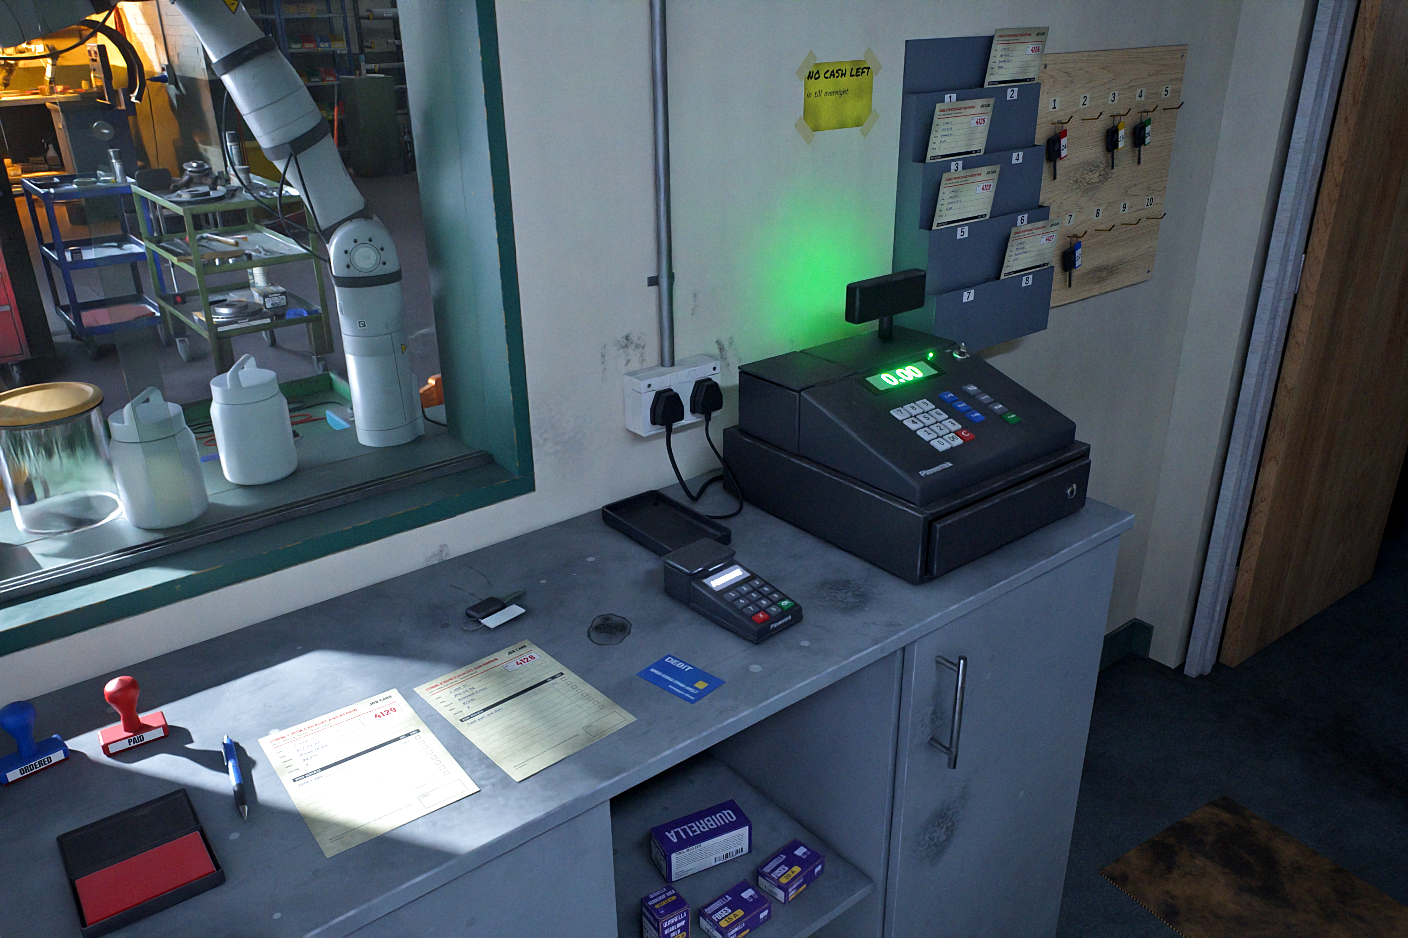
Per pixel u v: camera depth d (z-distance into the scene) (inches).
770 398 59.72
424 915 37.97
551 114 53.92
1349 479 114.36
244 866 37.29
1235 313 97.56
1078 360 91.78
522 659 48.71
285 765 42.16
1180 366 103.06
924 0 67.43
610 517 60.39
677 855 58.91
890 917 59.76
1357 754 99.57
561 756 42.43
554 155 54.74
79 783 41.39
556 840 40.94
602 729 43.96
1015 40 71.81
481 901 39.49
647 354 62.50
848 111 66.32
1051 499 58.33
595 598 53.63
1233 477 101.86
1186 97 89.48
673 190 60.02
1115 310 92.98
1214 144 94.61
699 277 63.12
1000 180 74.34
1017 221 75.40
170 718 45.09
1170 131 88.31
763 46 60.78
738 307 65.76
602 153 56.45
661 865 59.74
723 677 47.25
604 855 42.91
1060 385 91.24
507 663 48.44
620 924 56.89
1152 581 111.74
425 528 56.86
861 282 63.28
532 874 40.70
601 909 43.83
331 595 54.66
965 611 53.23
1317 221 94.14
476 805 39.95
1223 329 98.82
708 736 43.89
